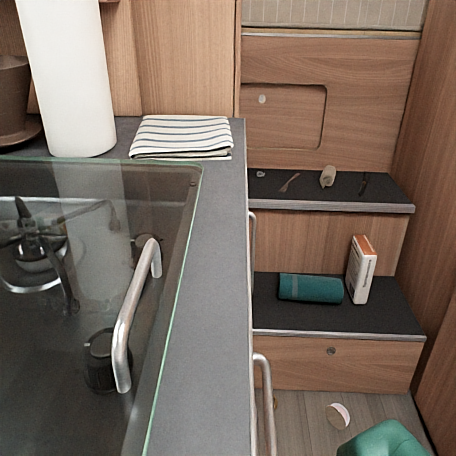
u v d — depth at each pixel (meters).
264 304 1.233
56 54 0.415
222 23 0.598
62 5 0.399
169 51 0.620
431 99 1.171
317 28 1.314
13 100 0.475
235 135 0.569
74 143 0.463
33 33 0.408
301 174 1.409
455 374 0.987
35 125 0.543
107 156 0.489
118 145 0.523
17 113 0.491
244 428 0.190
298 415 1.189
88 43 0.432
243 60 1.315
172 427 0.189
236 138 0.557
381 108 1.376
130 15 0.567
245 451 0.180
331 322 1.172
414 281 1.258
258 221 1.281
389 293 1.290
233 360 0.224
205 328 0.245
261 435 1.134
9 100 0.470
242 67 1.326
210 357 0.226
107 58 0.595
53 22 0.401
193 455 0.178
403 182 1.356
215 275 0.290
